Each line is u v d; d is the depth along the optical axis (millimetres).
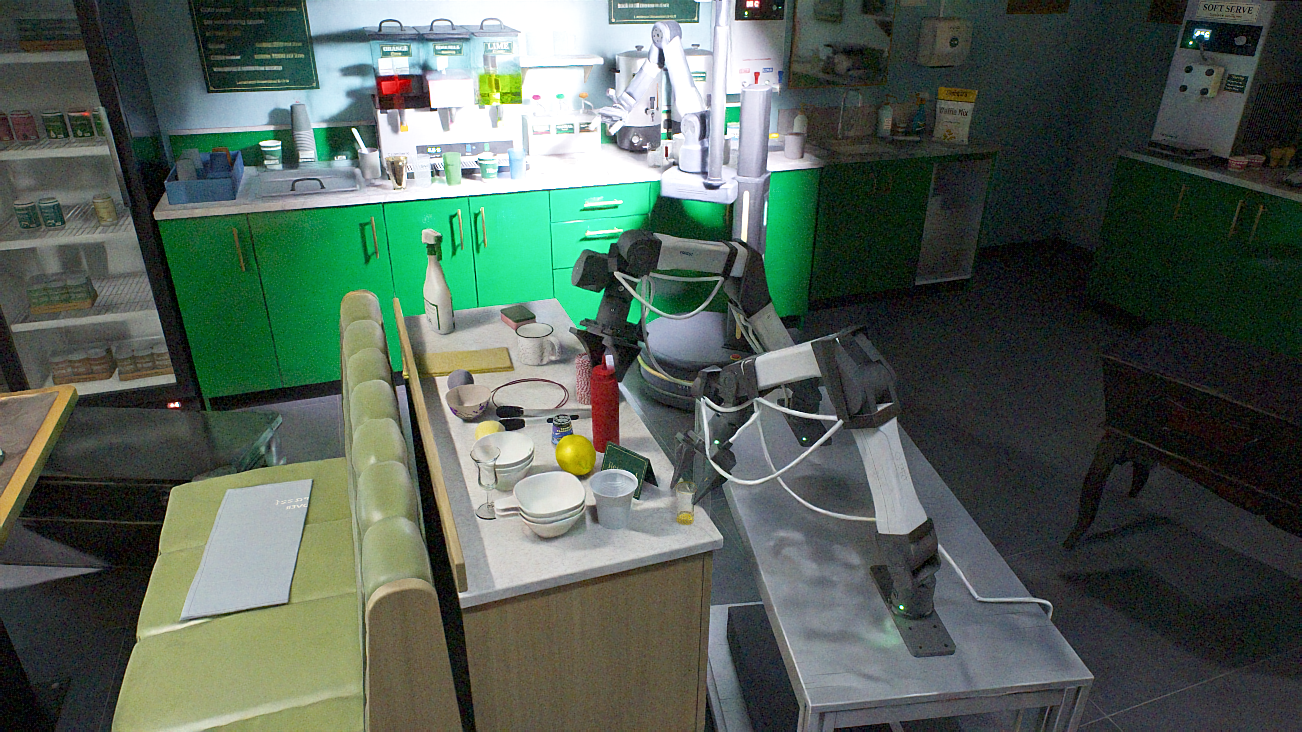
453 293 3567
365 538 1349
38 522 2543
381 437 1582
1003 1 4650
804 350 1324
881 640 1290
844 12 4328
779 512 1582
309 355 3464
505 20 3801
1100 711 2169
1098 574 2649
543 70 3951
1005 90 4902
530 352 2016
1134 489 2992
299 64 3569
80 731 2077
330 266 3344
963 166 4724
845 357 1267
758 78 4089
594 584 1404
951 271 4821
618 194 3638
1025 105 4996
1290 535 2840
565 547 1422
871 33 4430
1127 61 4869
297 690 1663
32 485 1764
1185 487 3089
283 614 1841
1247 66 3749
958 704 1219
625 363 1622
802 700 1216
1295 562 2713
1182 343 2583
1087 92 5116
